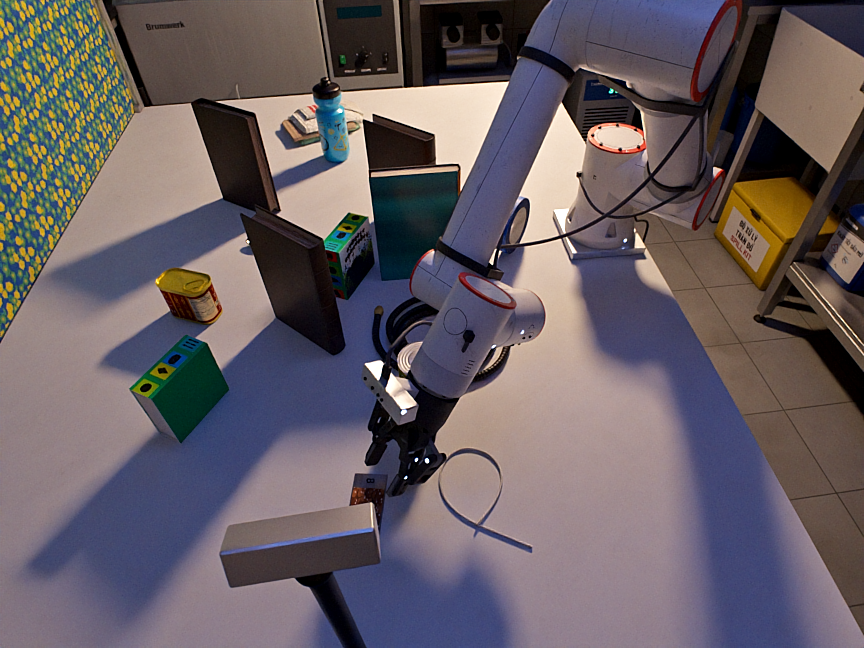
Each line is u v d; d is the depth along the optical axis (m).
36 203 1.176
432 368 0.677
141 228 1.272
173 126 1.615
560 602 0.707
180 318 1.062
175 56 2.140
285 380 0.961
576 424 0.891
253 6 2.050
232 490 0.820
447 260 0.779
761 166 2.445
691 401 0.918
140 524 0.785
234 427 0.896
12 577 0.734
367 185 1.377
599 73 0.716
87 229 1.273
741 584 0.717
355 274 1.096
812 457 1.676
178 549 0.760
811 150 1.830
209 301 1.028
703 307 2.126
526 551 0.753
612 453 0.854
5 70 1.103
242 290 1.120
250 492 0.818
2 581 0.730
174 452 0.865
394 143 1.089
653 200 1.009
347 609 0.427
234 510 0.799
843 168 1.590
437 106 1.671
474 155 1.469
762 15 1.922
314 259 0.839
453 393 0.691
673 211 1.007
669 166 0.875
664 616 0.693
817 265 1.828
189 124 1.621
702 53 0.599
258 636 0.684
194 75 2.201
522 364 0.978
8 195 1.088
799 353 1.961
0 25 1.096
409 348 0.871
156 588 0.724
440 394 0.686
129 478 0.835
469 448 0.860
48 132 1.237
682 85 0.636
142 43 2.091
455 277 0.777
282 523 0.334
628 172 1.035
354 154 1.482
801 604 0.698
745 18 1.937
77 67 1.377
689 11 0.599
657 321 1.044
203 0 2.014
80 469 0.846
